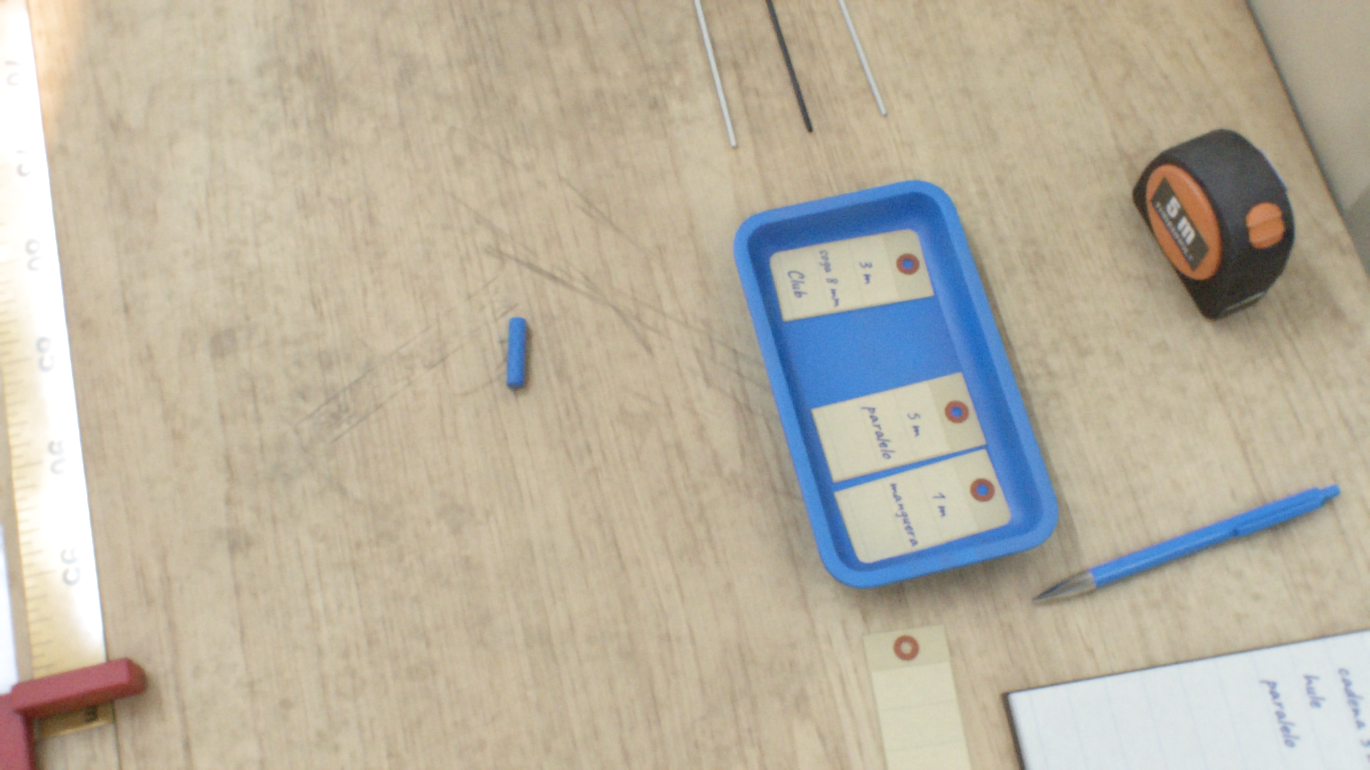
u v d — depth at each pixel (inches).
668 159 30.12
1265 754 25.98
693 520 27.58
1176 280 29.38
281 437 28.01
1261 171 27.22
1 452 27.83
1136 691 26.31
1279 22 30.73
